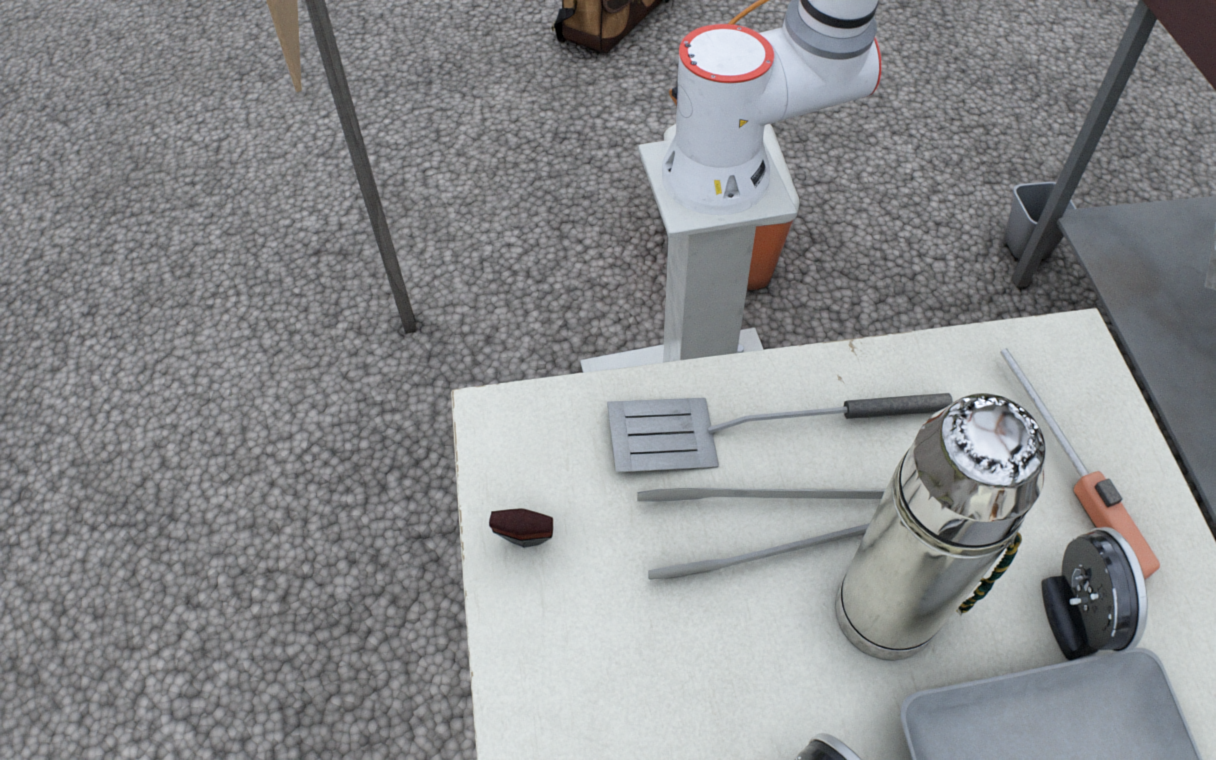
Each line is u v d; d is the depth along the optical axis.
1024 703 0.769
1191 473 1.506
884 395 0.962
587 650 0.817
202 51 2.563
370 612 1.628
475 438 0.941
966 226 2.124
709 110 1.146
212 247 2.126
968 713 0.766
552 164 2.253
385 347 1.953
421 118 2.361
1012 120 2.336
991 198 2.176
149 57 2.559
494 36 2.552
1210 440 1.534
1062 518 0.879
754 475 0.913
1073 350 0.991
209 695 1.542
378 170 2.255
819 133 2.305
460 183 2.222
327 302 2.024
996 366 0.980
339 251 2.108
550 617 0.835
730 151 1.197
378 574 1.668
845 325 1.967
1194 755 0.714
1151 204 1.871
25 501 1.755
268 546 1.700
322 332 1.978
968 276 2.039
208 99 2.437
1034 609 0.828
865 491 0.882
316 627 1.612
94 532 1.717
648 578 0.846
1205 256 1.772
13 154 2.343
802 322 1.972
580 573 0.859
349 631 1.608
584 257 2.083
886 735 0.769
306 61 2.515
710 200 1.251
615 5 2.393
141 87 2.481
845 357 0.990
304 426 1.846
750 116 1.159
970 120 2.335
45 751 1.482
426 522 1.726
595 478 0.914
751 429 0.942
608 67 2.462
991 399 0.590
